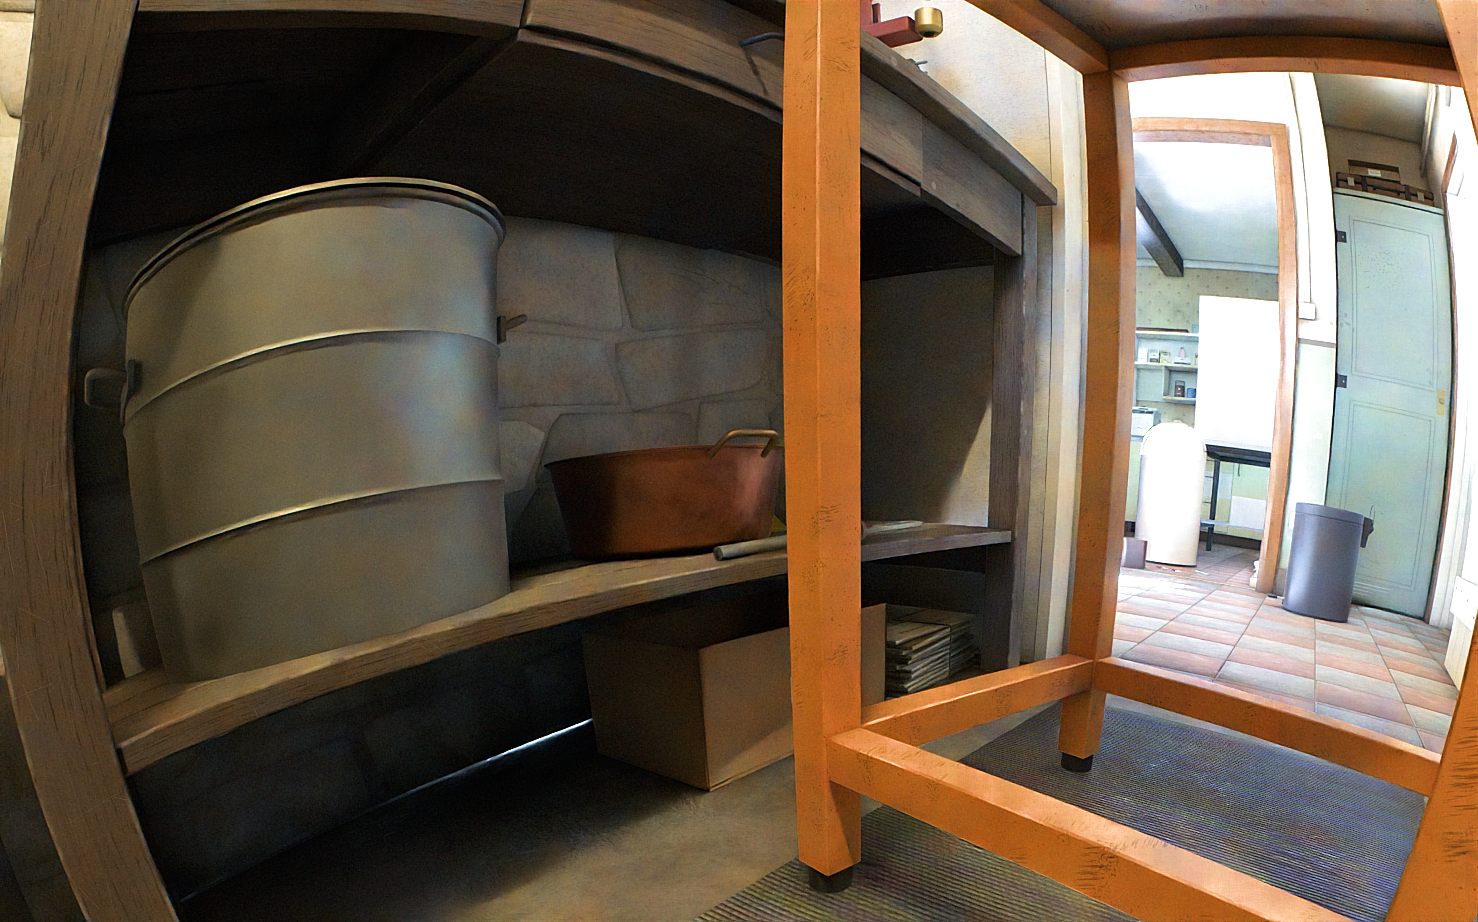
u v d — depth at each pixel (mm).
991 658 1222
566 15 243
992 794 428
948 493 1242
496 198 516
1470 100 86
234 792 607
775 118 442
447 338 367
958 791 436
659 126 430
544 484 832
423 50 247
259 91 210
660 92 366
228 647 353
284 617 360
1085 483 668
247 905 572
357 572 380
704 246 798
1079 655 753
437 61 250
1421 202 1634
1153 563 3308
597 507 673
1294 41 269
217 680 361
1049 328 1001
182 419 268
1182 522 3150
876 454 1282
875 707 577
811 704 511
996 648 1208
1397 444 2269
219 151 251
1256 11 249
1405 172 1746
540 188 519
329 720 691
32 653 189
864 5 667
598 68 307
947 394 1152
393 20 162
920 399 1183
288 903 577
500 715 887
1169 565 3262
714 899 593
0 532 147
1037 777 803
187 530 307
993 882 604
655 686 770
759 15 357
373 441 352
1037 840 403
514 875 627
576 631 956
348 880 616
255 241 227
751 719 807
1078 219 927
